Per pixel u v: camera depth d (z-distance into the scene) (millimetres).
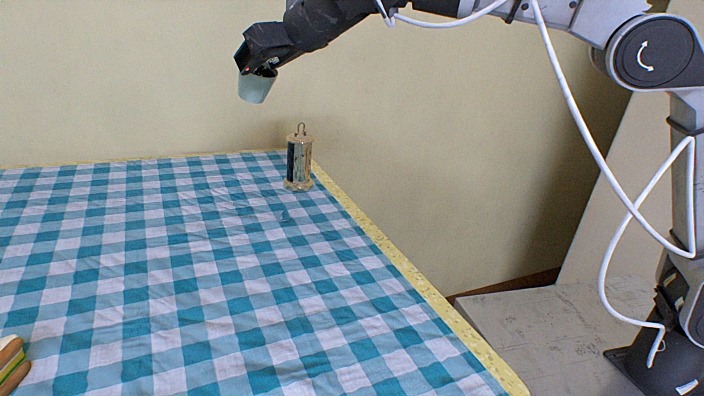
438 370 427
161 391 376
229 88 880
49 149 789
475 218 1422
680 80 337
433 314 502
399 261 598
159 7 762
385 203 1215
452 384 413
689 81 335
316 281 537
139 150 858
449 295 1561
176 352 416
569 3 362
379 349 444
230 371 402
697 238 398
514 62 1183
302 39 474
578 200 1645
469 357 446
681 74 335
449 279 1516
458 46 1078
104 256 542
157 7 760
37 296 466
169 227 618
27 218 604
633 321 412
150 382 383
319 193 769
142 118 834
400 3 413
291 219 673
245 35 452
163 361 405
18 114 744
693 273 410
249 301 492
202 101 868
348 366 420
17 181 701
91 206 651
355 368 419
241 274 536
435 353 447
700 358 437
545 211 1582
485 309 580
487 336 533
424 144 1178
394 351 444
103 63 764
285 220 657
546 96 1302
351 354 435
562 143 1441
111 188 710
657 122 964
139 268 526
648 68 339
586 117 1433
